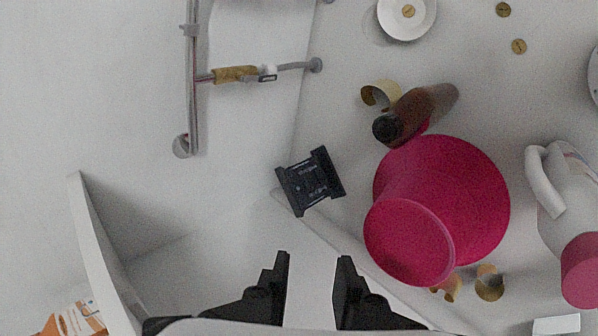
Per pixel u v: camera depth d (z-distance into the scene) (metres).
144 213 0.482
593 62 0.196
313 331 0.070
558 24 0.222
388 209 0.386
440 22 0.352
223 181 0.608
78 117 0.305
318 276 0.568
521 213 0.346
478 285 0.405
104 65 0.299
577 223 0.143
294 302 0.506
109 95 0.327
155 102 0.391
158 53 0.351
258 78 0.414
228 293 0.498
